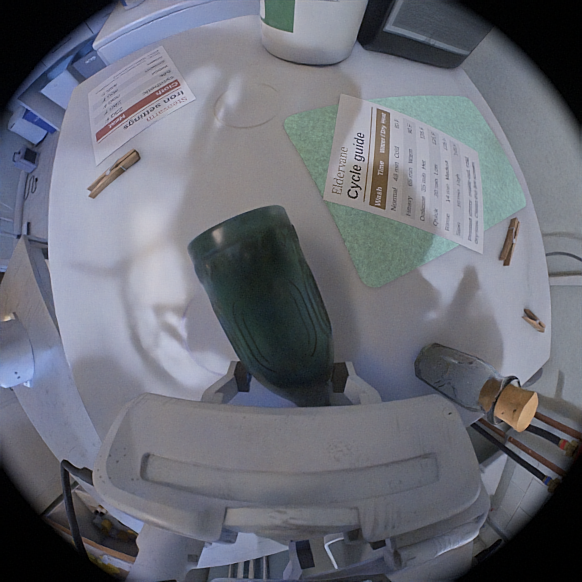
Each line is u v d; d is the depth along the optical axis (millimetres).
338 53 163
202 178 181
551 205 202
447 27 101
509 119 212
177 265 181
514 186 188
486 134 187
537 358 195
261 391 184
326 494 68
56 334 285
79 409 287
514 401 82
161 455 78
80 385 178
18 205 1028
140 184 179
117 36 186
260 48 181
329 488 70
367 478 73
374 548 76
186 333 182
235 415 104
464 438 78
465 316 189
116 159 178
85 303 178
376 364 186
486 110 190
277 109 182
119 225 179
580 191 130
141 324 180
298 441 91
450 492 55
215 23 178
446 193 183
